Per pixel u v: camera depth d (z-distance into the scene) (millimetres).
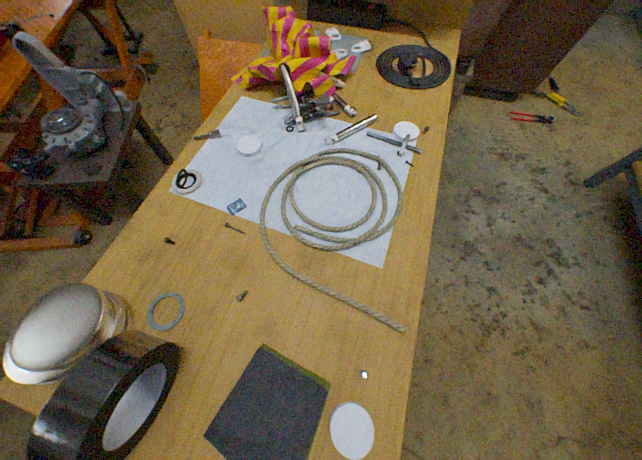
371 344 354
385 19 720
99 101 1199
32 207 1366
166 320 378
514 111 1736
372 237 421
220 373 344
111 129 1178
